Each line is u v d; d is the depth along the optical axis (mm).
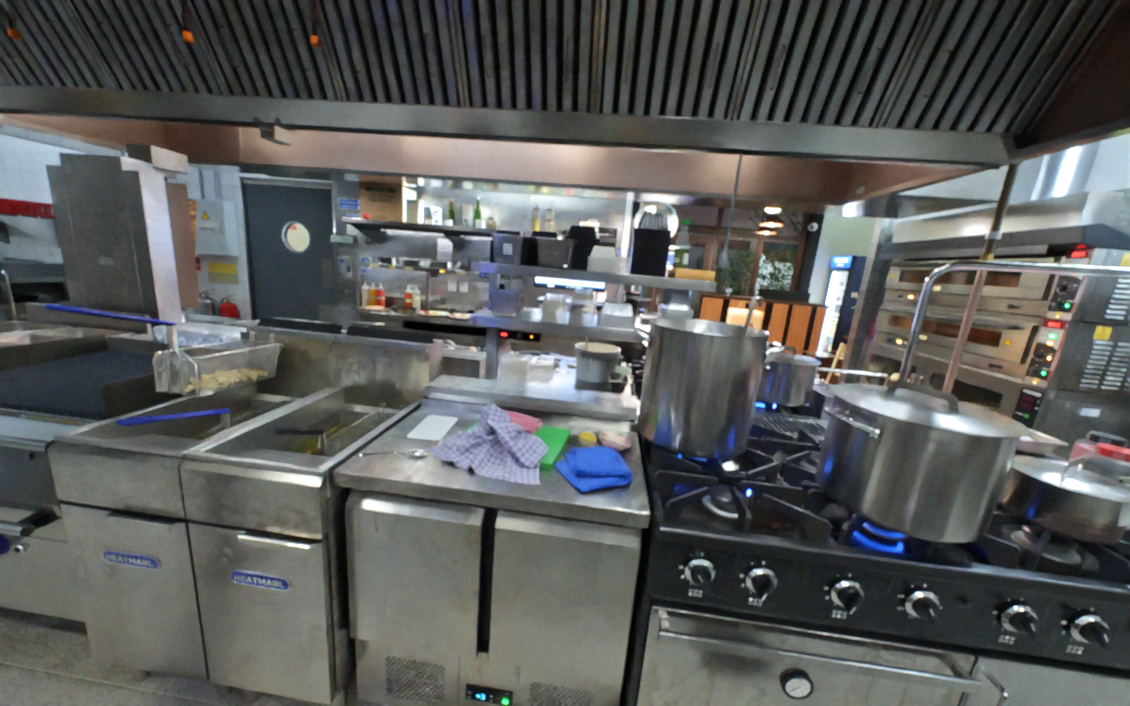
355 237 4222
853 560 884
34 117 2267
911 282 3537
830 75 1368
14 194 4633
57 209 2065
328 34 1480
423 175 2741
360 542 1141
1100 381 2170
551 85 1492
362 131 1757
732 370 1121
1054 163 2485
